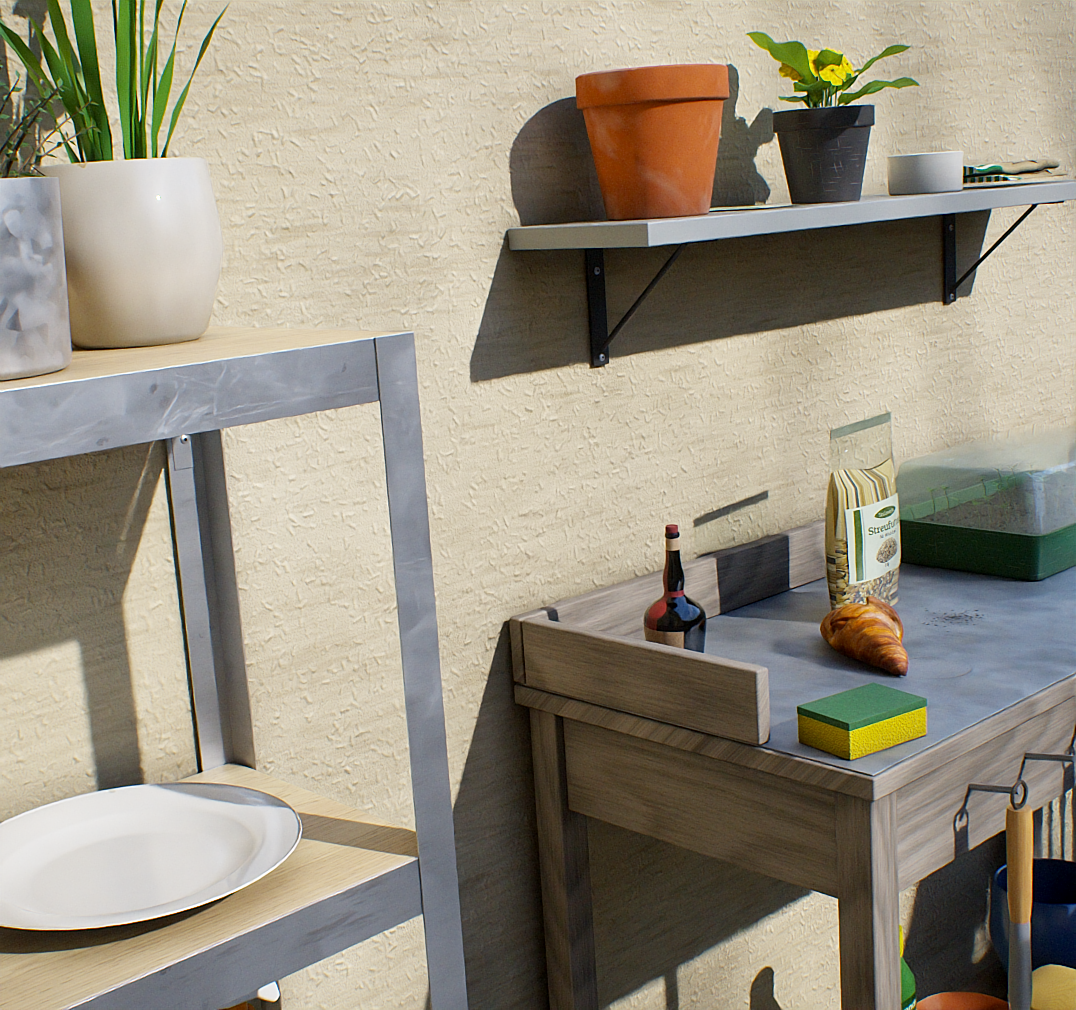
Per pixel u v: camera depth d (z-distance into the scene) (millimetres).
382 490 1514
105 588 1323
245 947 1086
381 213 1481
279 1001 1441
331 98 1430
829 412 1991
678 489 1808
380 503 1514
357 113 1451
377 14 1455
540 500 1659
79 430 963
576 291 1665
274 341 1127
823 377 1975
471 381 1577
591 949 1699
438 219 1528
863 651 1603
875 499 1773
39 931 1106
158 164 1121
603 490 1723
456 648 1599
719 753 1452
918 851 1425
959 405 2195
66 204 1116
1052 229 2321
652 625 1570
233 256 1376
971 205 1818
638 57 1694
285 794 1330
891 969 1395
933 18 2061
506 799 1668
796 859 1434
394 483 1133
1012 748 1523
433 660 1174
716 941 1939
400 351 1124
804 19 1880
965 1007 2160
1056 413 2382
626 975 1829
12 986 1029
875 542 1772
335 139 1437
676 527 1564
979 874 2360
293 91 1401
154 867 1184
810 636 1738
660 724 1502
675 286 1770
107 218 1112
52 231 990
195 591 1376
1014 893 1449
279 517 1436
